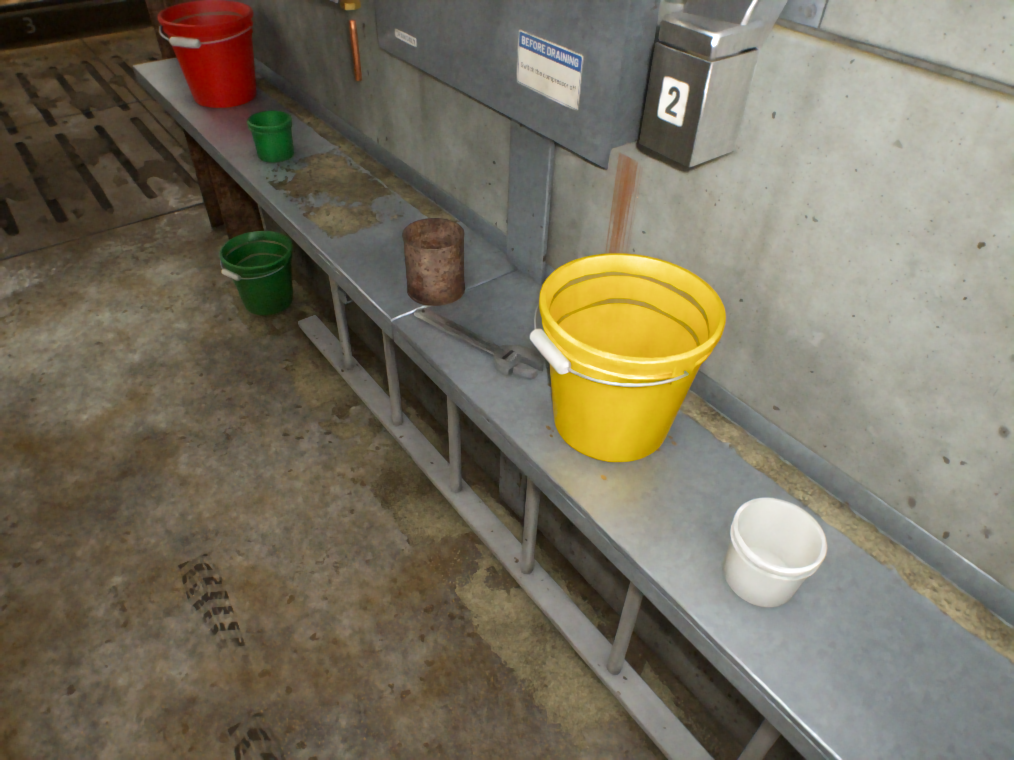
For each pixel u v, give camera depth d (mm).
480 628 1501
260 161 1585
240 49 1740
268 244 2329
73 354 2148
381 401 1944
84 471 1806
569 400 884
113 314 2299
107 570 1593
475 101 1202
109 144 3275
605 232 1062
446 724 1354
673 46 657
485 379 1053
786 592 755
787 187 783
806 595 792
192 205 2837
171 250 2592
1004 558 747
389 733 1340
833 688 714
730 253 884
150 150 3217
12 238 2637
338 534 1675
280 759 1303
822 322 815
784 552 815
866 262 742
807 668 729
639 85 876
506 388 1039
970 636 758
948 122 627
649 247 998
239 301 2360
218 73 1743
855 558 829
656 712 1328
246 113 1787
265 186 1497
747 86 678
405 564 1617
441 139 1341
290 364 2129
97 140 3280
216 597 1546
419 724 1354
